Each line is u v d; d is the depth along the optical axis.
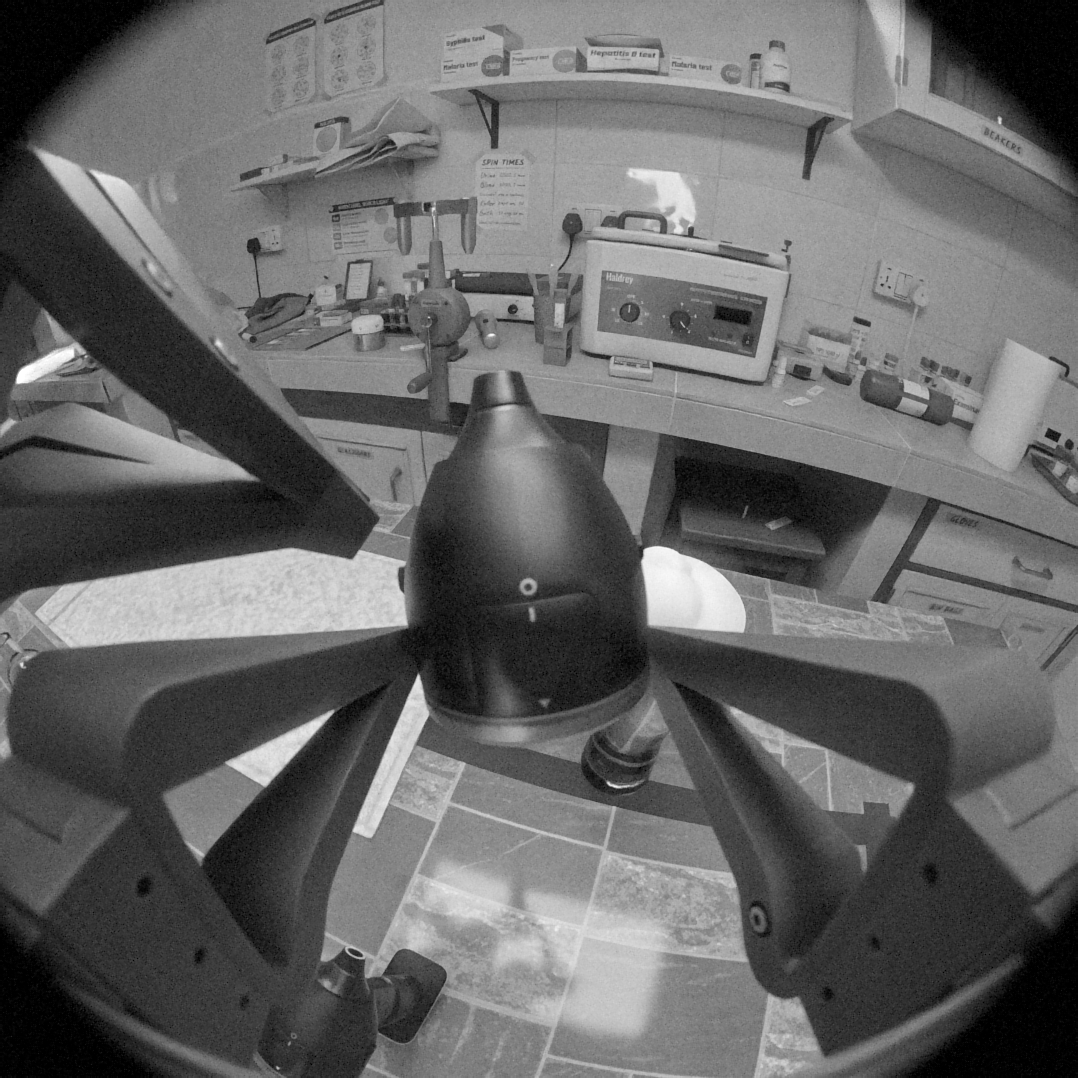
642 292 0.673
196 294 0.052
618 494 0.861
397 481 1.001
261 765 0.349
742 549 0.882
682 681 0.080
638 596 0.080
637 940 0.258
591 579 0.072
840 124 0.596
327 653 0.059
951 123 0.407
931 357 0.903
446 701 0.077
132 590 0.502
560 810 0.344
